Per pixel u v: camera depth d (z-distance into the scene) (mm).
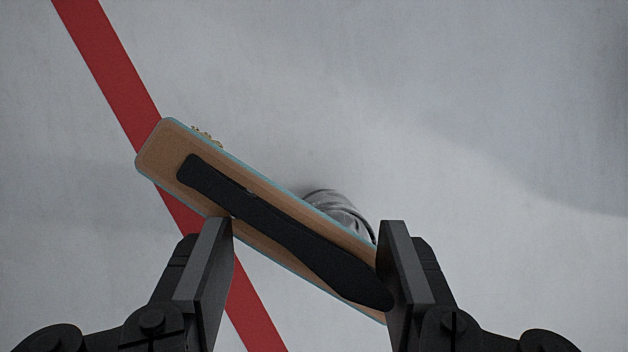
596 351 284
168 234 246
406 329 93
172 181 129
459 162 256
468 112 252
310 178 249
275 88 239
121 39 228
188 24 230
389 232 113
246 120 240
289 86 240
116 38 227
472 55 247
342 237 130
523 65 251
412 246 107
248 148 243
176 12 229
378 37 241
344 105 244
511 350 83
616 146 264
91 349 80
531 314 275
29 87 227
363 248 131
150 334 78
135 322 80
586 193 267
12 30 222
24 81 227
